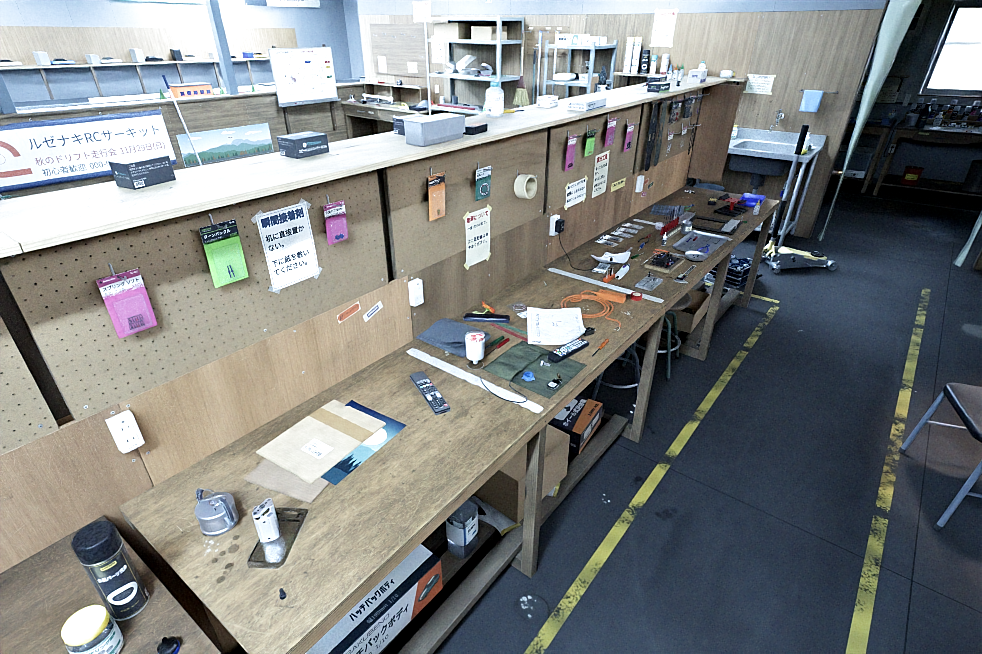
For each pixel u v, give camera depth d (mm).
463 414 1606
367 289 1729
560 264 2602
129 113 5570
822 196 4876
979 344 3433
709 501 2306
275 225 1397
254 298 1416
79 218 1017
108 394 1208
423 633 1707
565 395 1690
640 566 2031
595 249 2774
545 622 1842
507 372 1772
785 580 1988
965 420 2116
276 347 1517
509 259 2328
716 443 2622
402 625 1710
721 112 3536
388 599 1644
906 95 6228
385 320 1833
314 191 1458
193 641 1025
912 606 1910
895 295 4036
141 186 1196
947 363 3244
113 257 1132
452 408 1631
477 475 1391
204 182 1247
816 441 2639
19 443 1107
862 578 1999
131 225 1027
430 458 1445
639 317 2137
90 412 1191
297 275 1495
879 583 1984
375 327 1805
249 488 1353
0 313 1049
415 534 1236
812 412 2834
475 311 2136
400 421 1578
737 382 3064
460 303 2144
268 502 1196
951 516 2253
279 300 1477
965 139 5679
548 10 5739
